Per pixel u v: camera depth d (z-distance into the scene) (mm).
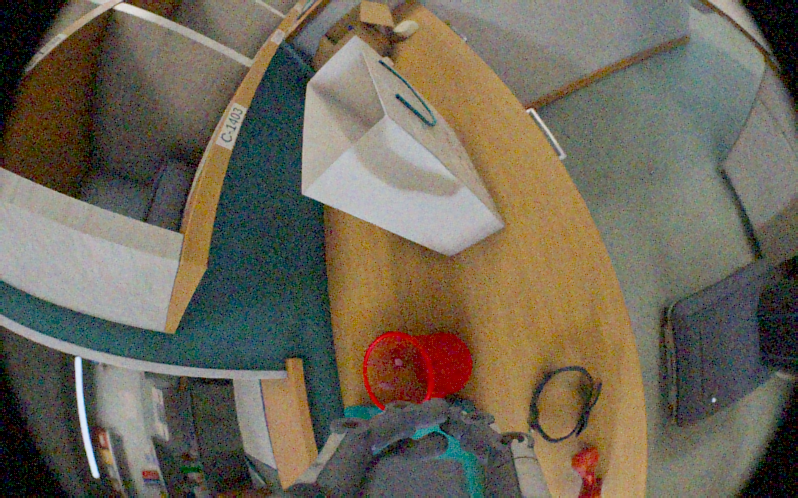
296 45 749
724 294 356
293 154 562
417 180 201
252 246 399
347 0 627
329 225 540
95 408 884
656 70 722
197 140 229
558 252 260
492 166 337
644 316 718
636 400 160
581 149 1029
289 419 330
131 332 187
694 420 306
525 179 303
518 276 285
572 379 215
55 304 93
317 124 242
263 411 420
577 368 202
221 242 352
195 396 1692
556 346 237
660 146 746
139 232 81
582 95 1045
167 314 167
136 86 129
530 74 1014
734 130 396
